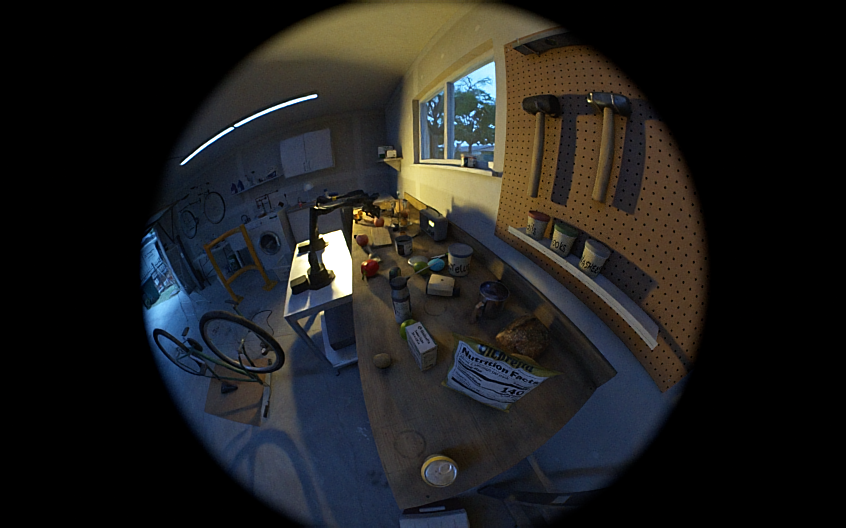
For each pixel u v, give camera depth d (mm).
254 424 629
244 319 606
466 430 303
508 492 341
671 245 115
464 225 997
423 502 154
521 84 303
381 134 2547
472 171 729
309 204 2411
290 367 1172
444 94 804
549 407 311
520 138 432
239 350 637
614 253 270
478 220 855
